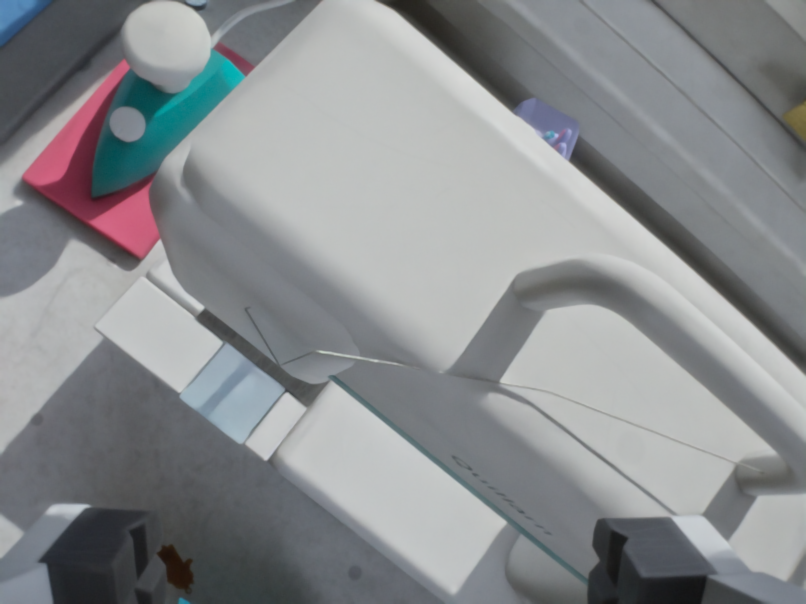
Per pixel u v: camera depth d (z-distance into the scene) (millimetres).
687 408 204
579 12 459
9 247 434
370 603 449
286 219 184
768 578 73
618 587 82
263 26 506
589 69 454
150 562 92
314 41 198
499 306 194
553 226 203
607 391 198
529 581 350
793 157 486
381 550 386
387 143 195
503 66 545
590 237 206
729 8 444
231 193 183
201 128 192
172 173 186
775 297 557
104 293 443
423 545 387
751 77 478
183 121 437
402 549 384
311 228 185
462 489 399
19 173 443
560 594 317
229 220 184
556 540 222
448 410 192
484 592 391
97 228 443
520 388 191
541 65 517
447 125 201
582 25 457
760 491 194
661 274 210
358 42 198
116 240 444
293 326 196
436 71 205
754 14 434
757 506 204
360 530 383
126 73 439
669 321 160
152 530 89
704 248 592
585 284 167
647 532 85
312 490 380
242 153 184
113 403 433
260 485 446
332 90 194
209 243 188
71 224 446
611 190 610
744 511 202
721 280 612
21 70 443
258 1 509
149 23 382
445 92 203
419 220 193
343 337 190
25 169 445
